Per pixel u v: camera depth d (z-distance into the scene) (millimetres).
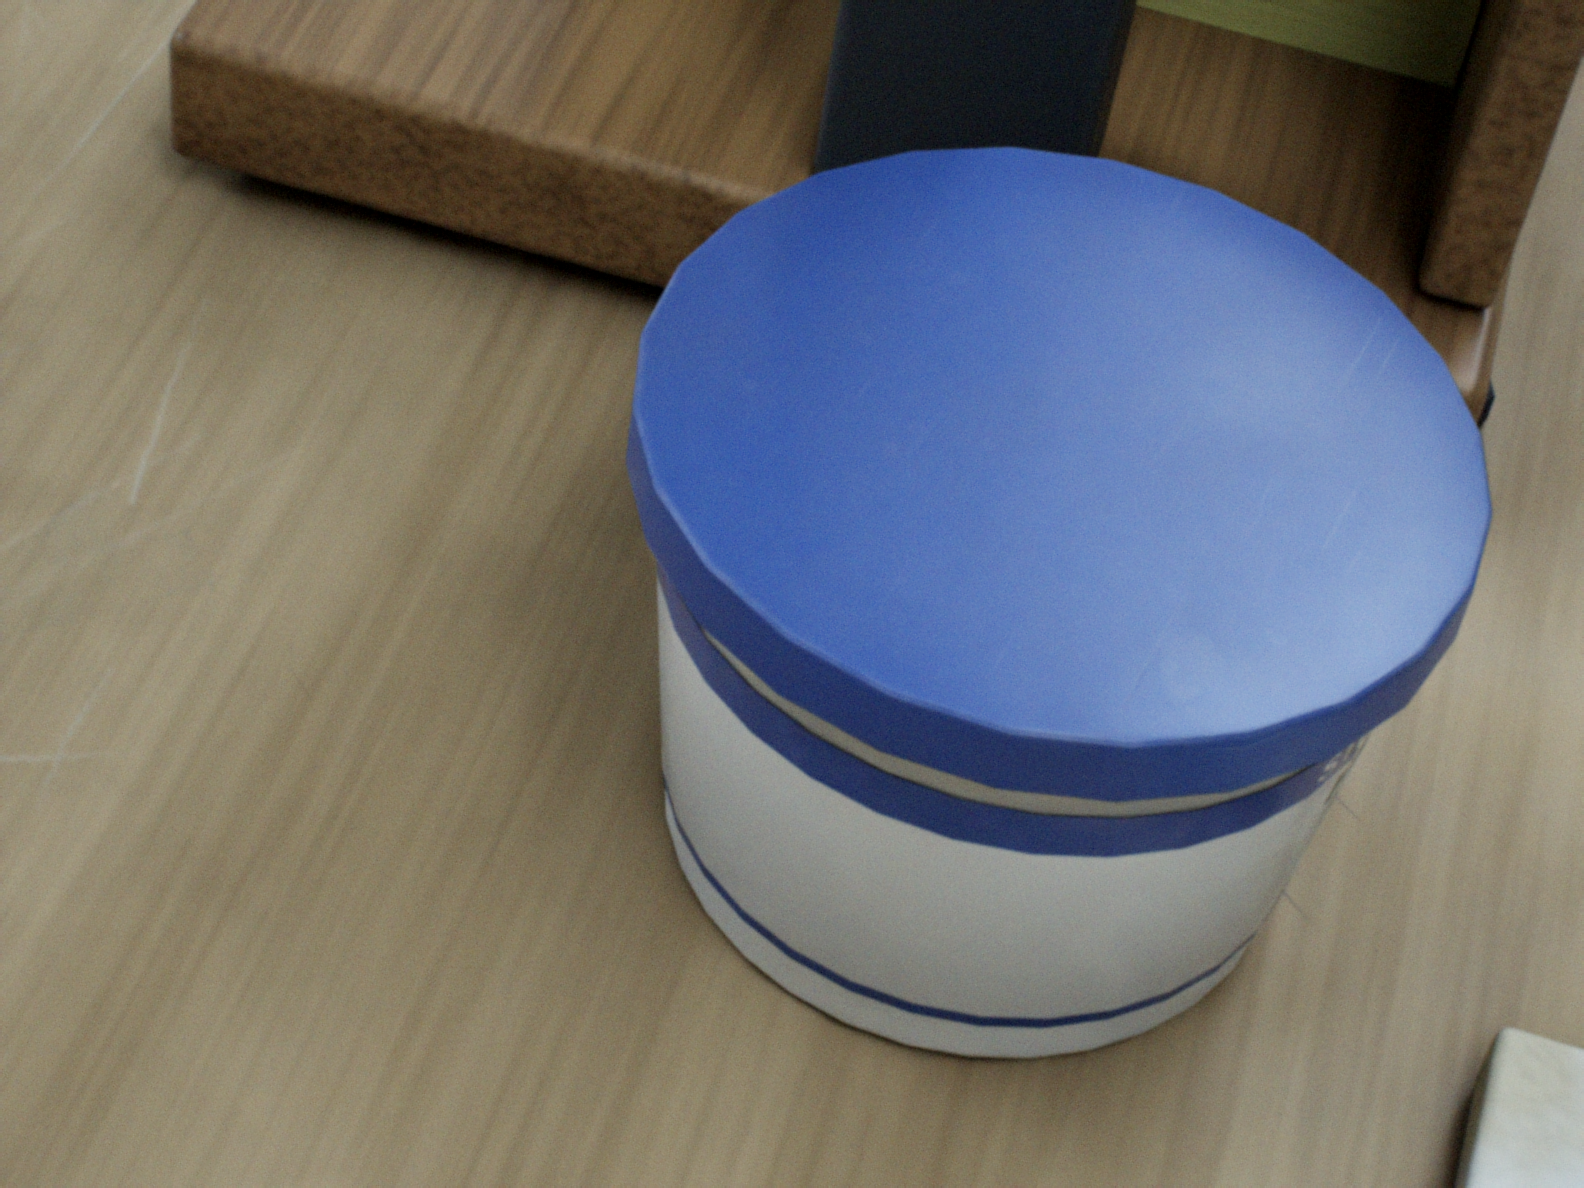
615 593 487
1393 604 398
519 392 514
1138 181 448
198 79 519
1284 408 420
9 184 532
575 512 498
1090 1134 432
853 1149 426
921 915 412
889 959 422
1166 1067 441
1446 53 544
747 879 429
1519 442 535
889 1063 436
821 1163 424
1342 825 474
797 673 385
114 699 462
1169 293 433
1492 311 510
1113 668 385
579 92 518
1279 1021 449
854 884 413
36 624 469
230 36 516
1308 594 398
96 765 453
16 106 545
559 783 461
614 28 530
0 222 526
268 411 504
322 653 472
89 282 519
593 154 510
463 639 477
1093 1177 428
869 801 399
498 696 471
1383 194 526
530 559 490
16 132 541
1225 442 414
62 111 546
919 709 378
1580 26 468
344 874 446
